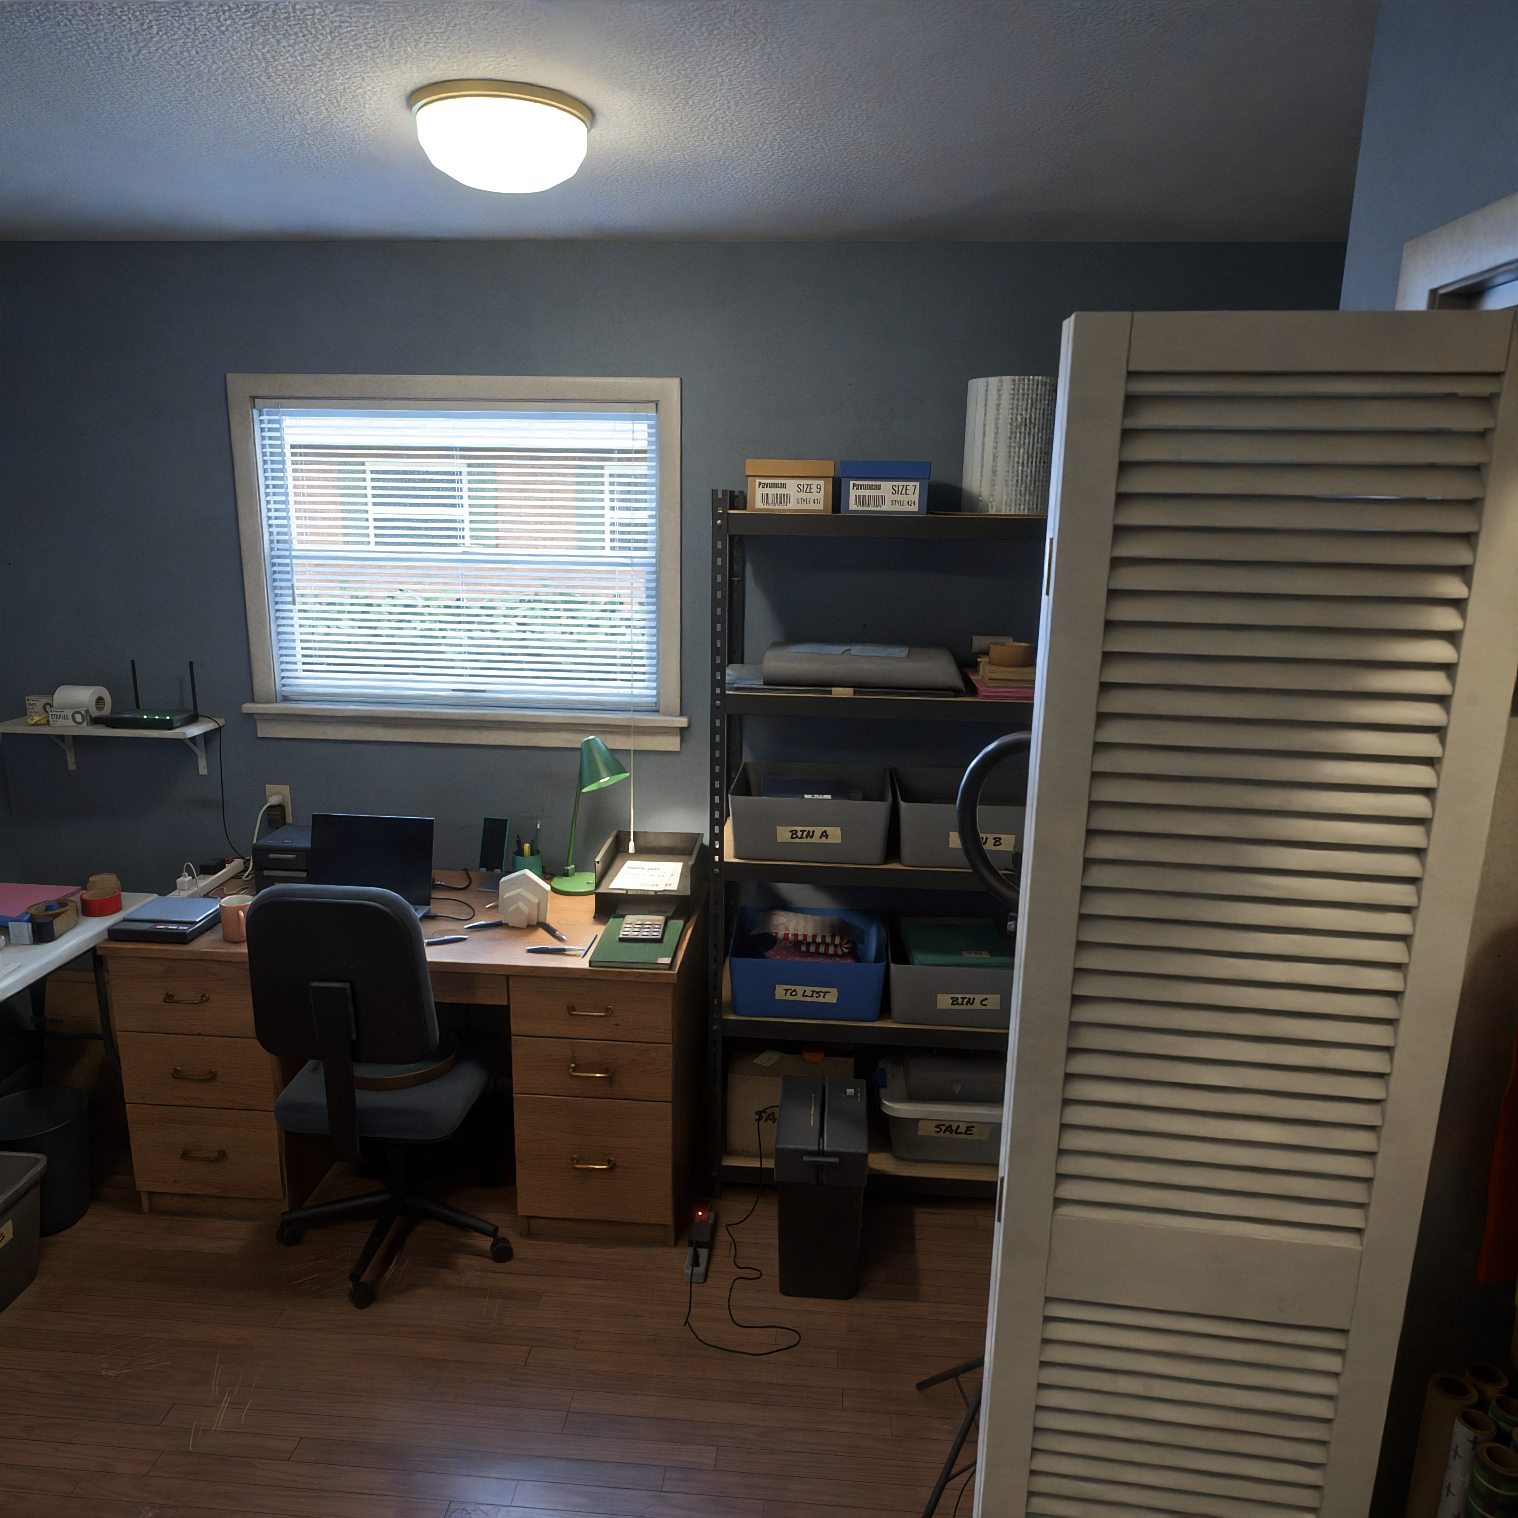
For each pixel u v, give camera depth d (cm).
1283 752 118.6
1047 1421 139.4
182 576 317.5
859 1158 252.9
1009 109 186.0
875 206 249.3
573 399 297.5
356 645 319.9
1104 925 124.8
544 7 149.9
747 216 260.2
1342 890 119.6
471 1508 208.3
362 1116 254.8
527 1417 229.0
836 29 155.4
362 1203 280.0
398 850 295.1
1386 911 120.3
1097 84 174.1
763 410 295.0
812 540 301.7
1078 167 217.6
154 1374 238.4
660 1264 275.2
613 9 150.2
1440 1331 158.4
